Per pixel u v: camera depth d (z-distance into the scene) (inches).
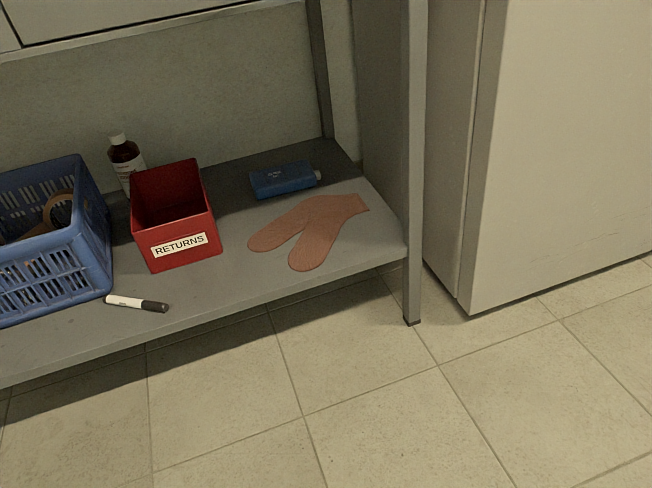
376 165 51.84
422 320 43.08
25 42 20.72
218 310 34.07
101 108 44.91
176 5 21.78
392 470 33.24
